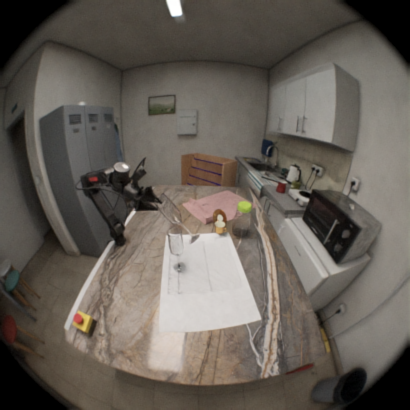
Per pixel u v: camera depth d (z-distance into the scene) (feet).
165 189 4.549
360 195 2.387
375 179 1.857
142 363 0.812
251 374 0.753
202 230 2.871
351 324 1.660
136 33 2.631
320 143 3.826
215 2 1.354
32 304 1.885
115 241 2.280
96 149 4.262
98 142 4.300
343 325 1.914
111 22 1.414
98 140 4.275
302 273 2.340
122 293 1.553
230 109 7.791
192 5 1.504
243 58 5.422
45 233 5.364
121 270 1.883
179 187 4.715
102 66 4.139
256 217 3.329
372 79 0.927
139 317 1.311
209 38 3.699
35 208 4.631
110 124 4.815
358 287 1.978
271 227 2.996
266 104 7.518
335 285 2.063
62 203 3.693
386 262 1.332
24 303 1.523
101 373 1.309
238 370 0.816
